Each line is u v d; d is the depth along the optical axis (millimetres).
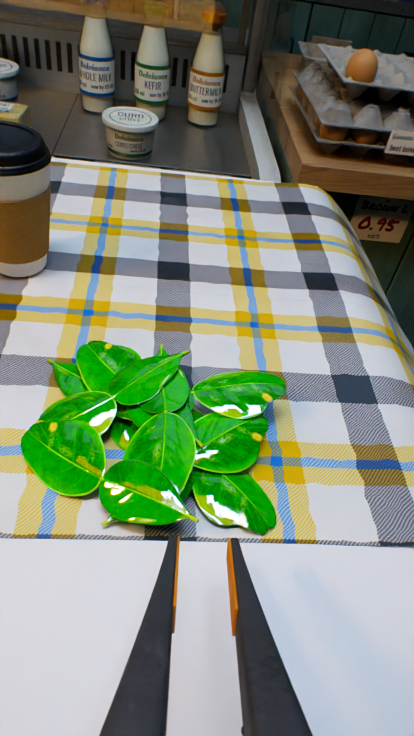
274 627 255
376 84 731
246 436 314
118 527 281
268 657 170
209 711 226
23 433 316
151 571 267
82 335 385
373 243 898
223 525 290
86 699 223
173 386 324
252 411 321
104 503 278
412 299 992
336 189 781
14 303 401
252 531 289
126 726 143
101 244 476
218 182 601
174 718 222
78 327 391
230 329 413
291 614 260
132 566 267
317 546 289
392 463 334
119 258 464
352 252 533
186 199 560
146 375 327
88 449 292
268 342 408
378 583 278
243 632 180
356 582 277
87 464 288
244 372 346
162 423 305
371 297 477
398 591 276
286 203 581
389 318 472
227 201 570
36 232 396
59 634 240
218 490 295
